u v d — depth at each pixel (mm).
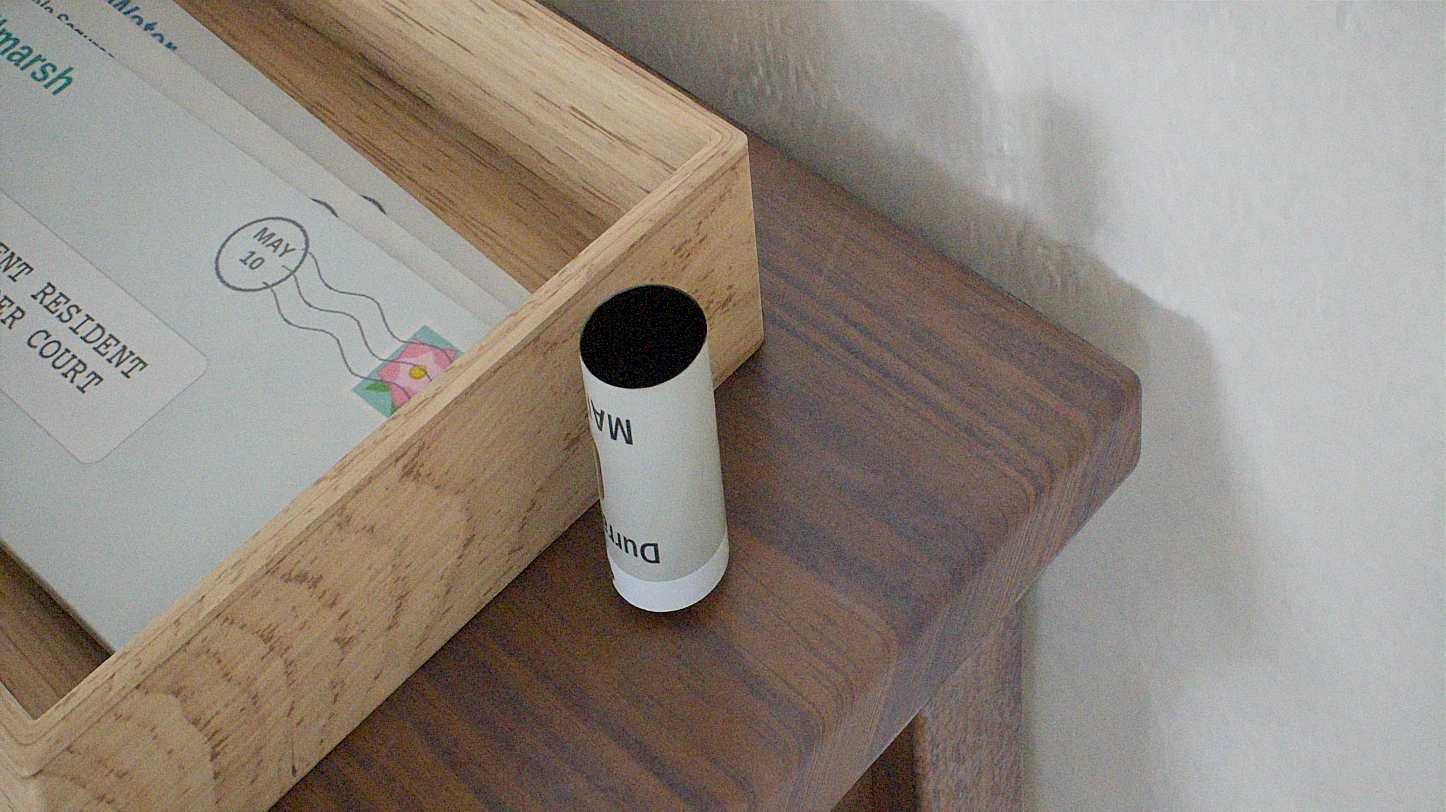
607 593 475
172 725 420
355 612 447
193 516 483
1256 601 541
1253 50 470
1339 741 539
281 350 515
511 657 466
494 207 557
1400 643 510
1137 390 501
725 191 491
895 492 485
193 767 427
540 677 462
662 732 449
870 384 508
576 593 476
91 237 550
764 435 501
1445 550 488
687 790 439
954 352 512
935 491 484
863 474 490
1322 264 481
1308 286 486
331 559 437
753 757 443
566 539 487
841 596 468
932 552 473
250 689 432
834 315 524
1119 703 599
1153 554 563
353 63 602
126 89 589
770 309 528
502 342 456
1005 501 480
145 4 626
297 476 488
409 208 555
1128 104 504
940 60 546
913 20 547
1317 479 509
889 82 564
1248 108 478
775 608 467
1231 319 508
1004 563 480
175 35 615
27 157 574
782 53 592
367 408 499
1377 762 532
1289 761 556
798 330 522
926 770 536
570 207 549
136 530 482
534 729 453
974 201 558
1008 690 554
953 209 565
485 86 555
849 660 456
